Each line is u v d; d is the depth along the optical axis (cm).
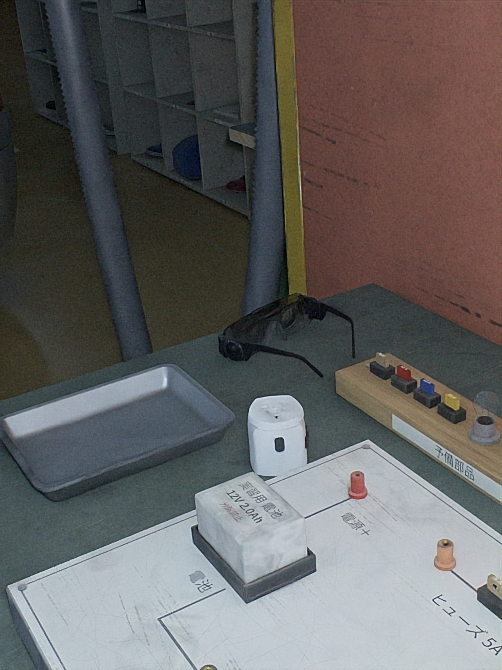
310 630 71.4
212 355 123.6
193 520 84.7
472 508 90.6
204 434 101.1
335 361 119.6
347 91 135.7
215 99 430.2
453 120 118.0
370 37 127.7
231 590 76.0
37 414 108.4
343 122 138.8
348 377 109.4
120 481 99.0
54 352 309.1
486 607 72.2
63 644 71.9
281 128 153.7
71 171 505.9
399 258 136.2
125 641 71.7
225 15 418.1
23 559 88.6
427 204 127.2
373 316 130.7
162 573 78.5
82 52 187.1
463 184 119.7
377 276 142.4
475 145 115.8
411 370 109.9
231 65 428.3
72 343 314.3
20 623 76.5
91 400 111.4
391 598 73.8
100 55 552.6
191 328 318.1
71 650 71.3
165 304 337.7
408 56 122.0
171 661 69.6
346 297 137.1
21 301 349.8
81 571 79.5
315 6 136.6
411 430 100.3
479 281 122.4
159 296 344.6
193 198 447.5
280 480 89.3
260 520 75.2
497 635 69.5
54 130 595.2
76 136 192.9
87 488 97.0
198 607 74.5
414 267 133.7
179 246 390.2
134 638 72.0
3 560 88.6
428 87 120.3
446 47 115.4
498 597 71.6
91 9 502.5
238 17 375.3
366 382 108.1
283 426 95.0
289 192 157.3
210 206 434.7
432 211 126.7
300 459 97.3
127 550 81.5
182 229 408.9
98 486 98.0
